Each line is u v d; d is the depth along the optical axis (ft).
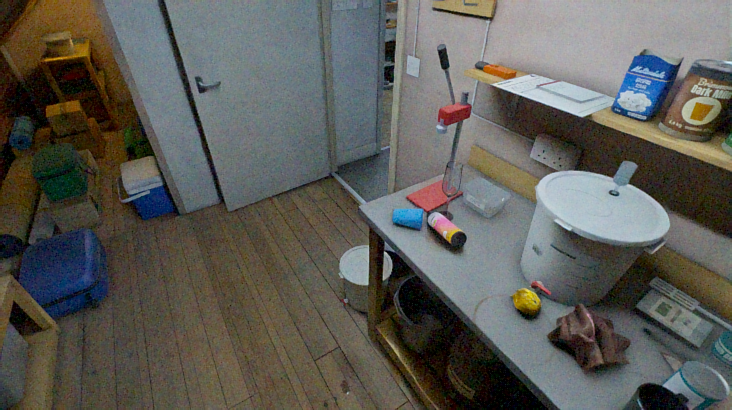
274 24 7.038
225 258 7.409
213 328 6.044
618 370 2.547
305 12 7.279
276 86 7.732
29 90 13.048
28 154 10.015
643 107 2.675
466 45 4.395
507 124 4.253
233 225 8.287
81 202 7.860
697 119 2.371
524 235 3.755
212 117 7.253
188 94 7.272
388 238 3.752
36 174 7.425
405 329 4.888
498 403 4.387
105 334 5.942
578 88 3.276
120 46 6.240
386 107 14.320
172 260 7.363
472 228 3.853
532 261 3.090
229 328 6.044
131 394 5.136
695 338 2.678
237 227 8.228
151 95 6.913
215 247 7.681
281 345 5.784
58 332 5.897
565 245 2.686
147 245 7.736
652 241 2.403
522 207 4.158
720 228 2.789
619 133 3.214
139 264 7.270
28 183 8.841
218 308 6.380
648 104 2.643
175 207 8.868
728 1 2.346
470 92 4.589
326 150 9.488
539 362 2.604
